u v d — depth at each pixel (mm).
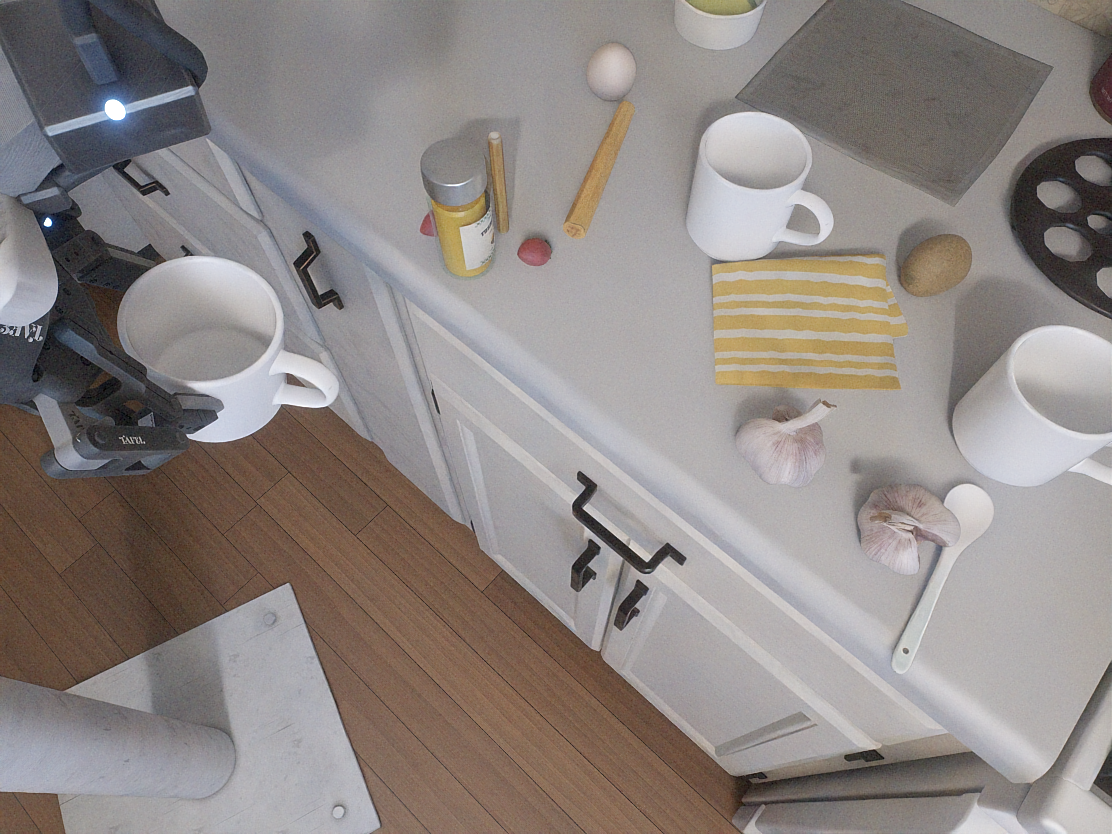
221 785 1244
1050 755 449
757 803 1141
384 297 753
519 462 780
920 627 476
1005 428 479
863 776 764
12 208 234
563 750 1291
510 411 687
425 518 1476
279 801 1244
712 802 1255
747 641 689
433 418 989
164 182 1071
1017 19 746
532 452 726
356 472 1520
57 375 308
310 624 1385
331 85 704
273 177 667
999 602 489
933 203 640
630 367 568
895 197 643
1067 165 637
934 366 568
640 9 753
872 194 644
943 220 632
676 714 1147
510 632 1379
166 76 217
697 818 1245
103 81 211
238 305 454
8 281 224
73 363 319
